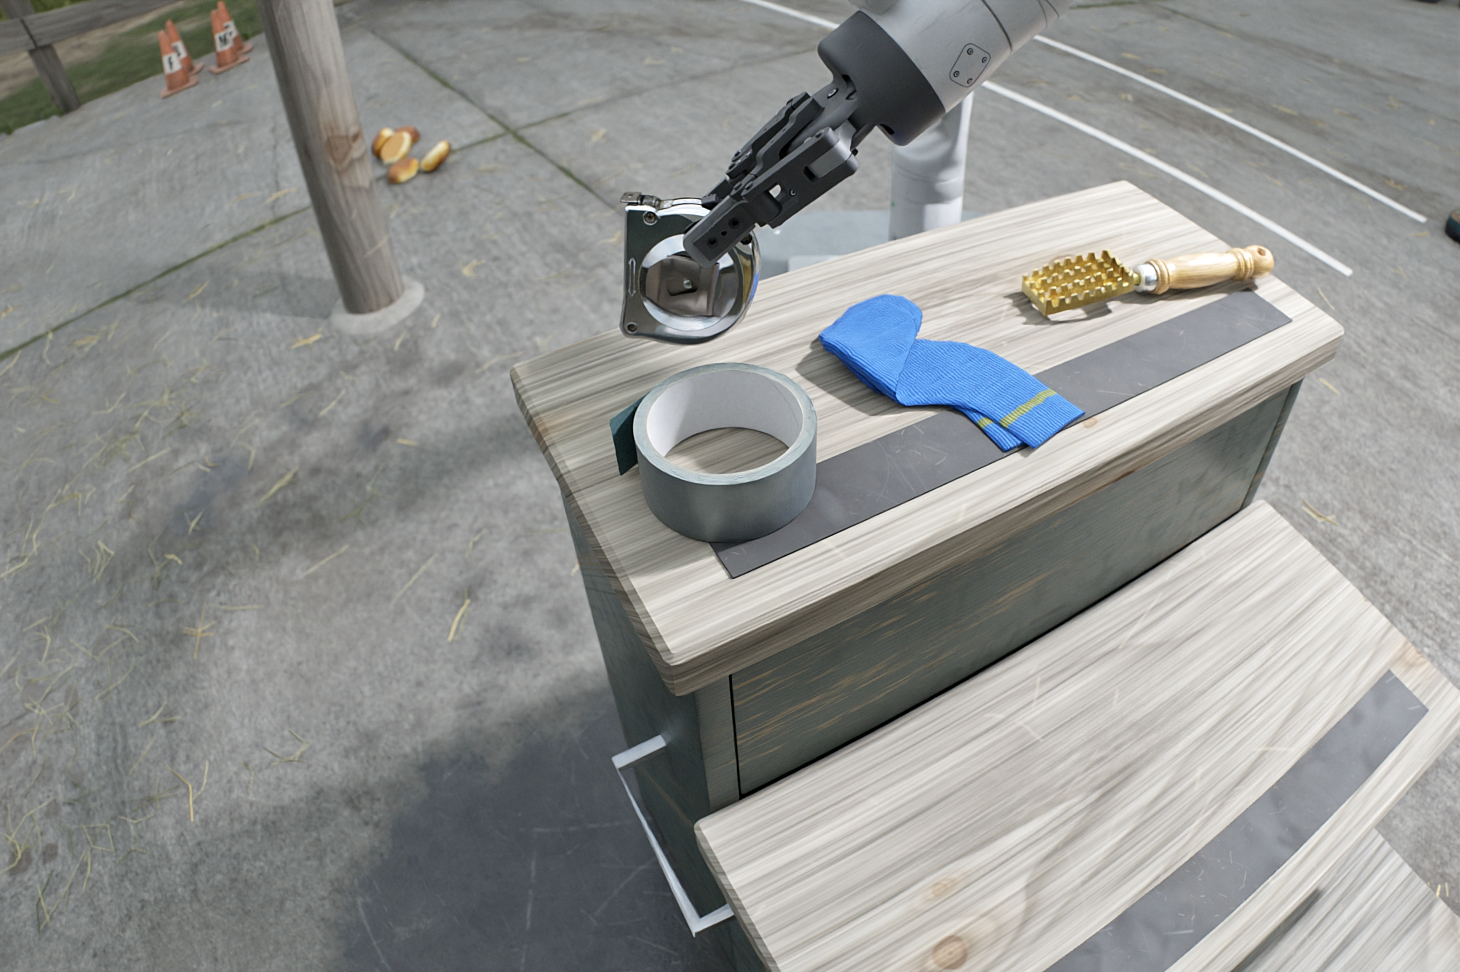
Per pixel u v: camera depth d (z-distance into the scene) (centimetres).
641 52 290.6
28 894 88.5
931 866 53.4
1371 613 63.6
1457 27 372.3
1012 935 49.5
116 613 122.3
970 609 56.5
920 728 60.6
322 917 89.4
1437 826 86.3
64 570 129.5
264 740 106.4
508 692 111.4
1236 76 281.4
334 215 157.0
